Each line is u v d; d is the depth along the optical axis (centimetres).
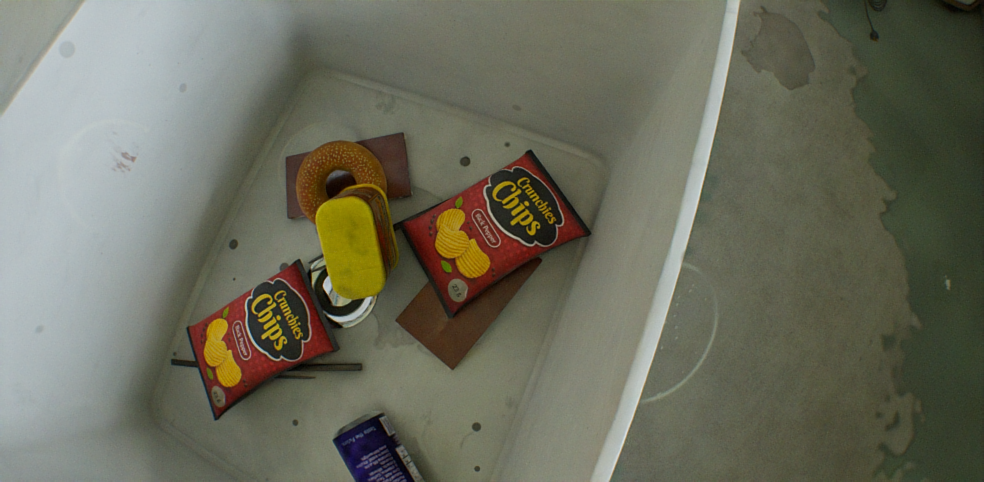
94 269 36.5
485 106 55.2
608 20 36.0
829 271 105.9
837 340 101.0
